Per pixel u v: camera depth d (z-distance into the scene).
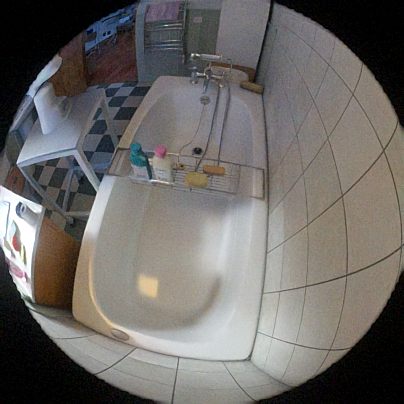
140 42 1.516
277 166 0.779
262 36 1.024
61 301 0.578
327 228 0.369
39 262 0.468
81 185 1.414
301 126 0.562
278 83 0.820
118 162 0.865
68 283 0.671
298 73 0.562
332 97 0.357
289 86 0.669
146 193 1.237
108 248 0.814
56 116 0.595
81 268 0.645
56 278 0.576
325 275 0.331
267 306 0.587
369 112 0.218
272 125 0.905
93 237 0.707
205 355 0.548
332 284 0.296
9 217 0.440
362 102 0.234
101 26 2.372
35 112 1.282
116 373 0.235
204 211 1.237
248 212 0.860
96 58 2.617
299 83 0.565
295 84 0.602
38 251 0.471
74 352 0.221
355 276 0.233
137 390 0.173
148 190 1.255
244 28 0.987
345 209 0.312
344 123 0.320
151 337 0.568
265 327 0.540
